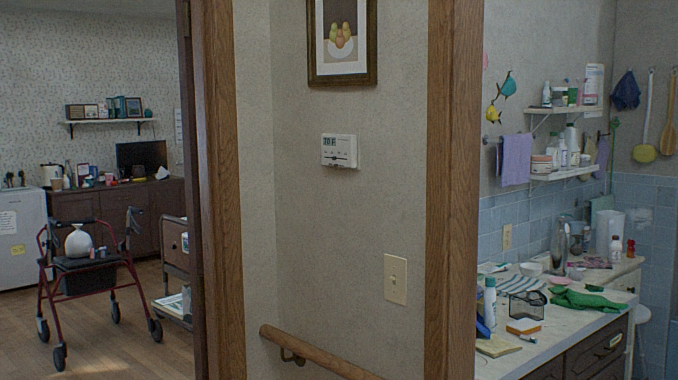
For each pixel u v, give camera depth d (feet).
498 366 5.154
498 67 8.040
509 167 8.029
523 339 5.689
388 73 4.392
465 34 3.986
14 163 17.117
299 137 5.269
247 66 5.291
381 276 4.697
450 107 3.996
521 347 5.482
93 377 11.050
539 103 8.891
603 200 10.195
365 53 4.512
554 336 5.778
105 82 18.637
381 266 4.684
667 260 10.141
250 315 5.615
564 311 6.441
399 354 4.648
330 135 4.825
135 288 16.235
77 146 18.267
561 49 9.169
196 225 5.640
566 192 9.772
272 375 5.881
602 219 9.070
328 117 4.949
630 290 8.766
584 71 9.774
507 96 8.241
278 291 5.794
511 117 8.401
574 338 5.839
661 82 9.903
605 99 10.435
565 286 7.279
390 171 4.492
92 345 12.494
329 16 4.762
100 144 18.741
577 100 9.288
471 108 4.125
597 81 10.136
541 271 7.555
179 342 12.592
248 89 5.324
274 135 5.545
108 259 12.225
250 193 5.462
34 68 17.204
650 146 10.006
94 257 12.179
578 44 9.530
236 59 5.205
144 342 12.615
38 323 12.637
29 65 17.105
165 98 20.065
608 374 6.668
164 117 20.115
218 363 5.547
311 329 5.466
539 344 5.597
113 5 16.713
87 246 12.268
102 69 18.530
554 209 9.548
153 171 19.516
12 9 16.616
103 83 18.598
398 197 4.462
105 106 18.331
